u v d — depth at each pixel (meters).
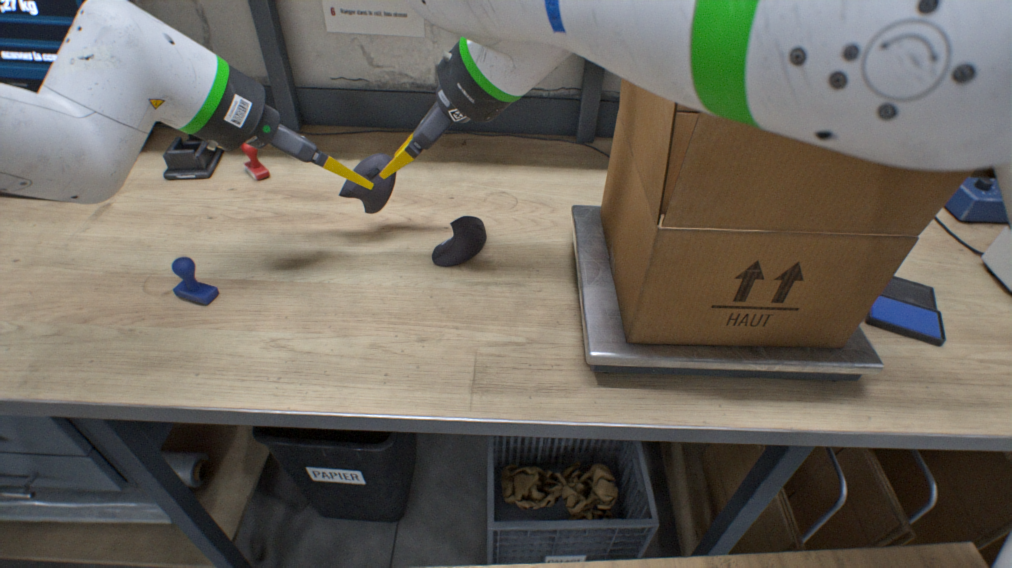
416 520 1.468
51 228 0.939
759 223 0.571
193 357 0.740
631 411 0.703
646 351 0.700
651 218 0.604
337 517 1.447
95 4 0.542
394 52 1.157
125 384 0.702
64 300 0.810
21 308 0.795
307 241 0.938
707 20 0.267
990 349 0.809
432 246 0.941
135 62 0.558
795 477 1.379
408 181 1.094
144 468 0.885
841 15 0.220
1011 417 0.716
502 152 1.198
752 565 0.542
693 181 0.530
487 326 0.805
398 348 0.767
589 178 1.130
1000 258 0.912
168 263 0.882
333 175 1.101
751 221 0.569
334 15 1.105
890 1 0.207
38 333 0.760
